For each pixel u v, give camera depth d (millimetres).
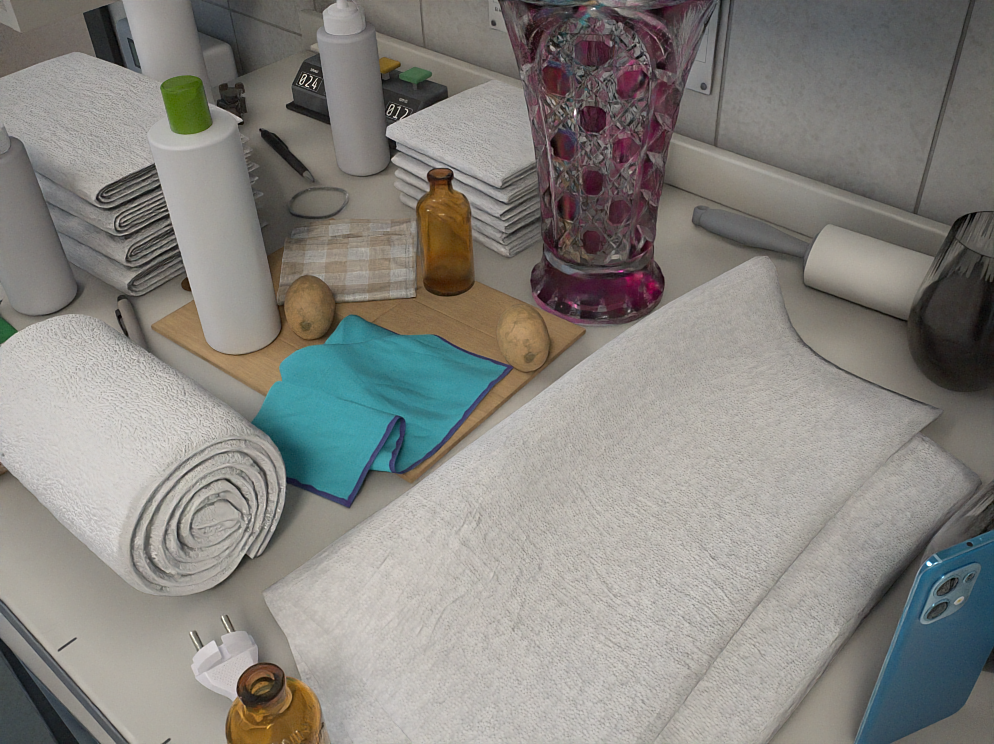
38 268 820
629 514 631
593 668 548
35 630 602
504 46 1078
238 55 1451
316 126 1111
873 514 636
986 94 759
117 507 548
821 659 560
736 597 582
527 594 584
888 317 807
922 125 806
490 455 610
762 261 755
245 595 616
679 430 683
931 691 502
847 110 843
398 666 550
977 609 463
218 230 716
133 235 842
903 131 819
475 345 792
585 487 637
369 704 543
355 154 996
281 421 710
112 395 594
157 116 877
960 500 647
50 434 590
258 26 1377
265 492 610
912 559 614
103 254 855
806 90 860
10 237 795
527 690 539
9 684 1608
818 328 800
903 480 656
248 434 584
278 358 789
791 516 628
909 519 633
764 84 885
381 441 687
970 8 737
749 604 578
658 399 686
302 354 731
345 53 929
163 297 866
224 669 551
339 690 550
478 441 628
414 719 528
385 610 567
